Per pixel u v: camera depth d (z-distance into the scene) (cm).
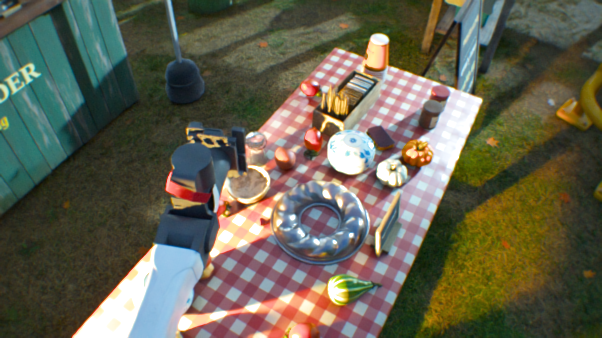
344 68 155.9
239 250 106.5
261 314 95.7
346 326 94.0
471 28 215.7
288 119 137.7
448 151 129.3
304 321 94.7
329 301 97.9
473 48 232.6
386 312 96.2
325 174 122.9
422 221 112.6
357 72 142.8
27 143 213.7
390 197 117.7
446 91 136.5
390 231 108.6
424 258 205.2
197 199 59.2
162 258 56.6
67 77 220.5
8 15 180.4
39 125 216.3
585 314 184.3
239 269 103.1
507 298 191.3
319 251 102.7
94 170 239.5
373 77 140.5
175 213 63.7
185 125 265.0
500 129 264.9
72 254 204.4
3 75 186.6
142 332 49.9
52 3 189.5
